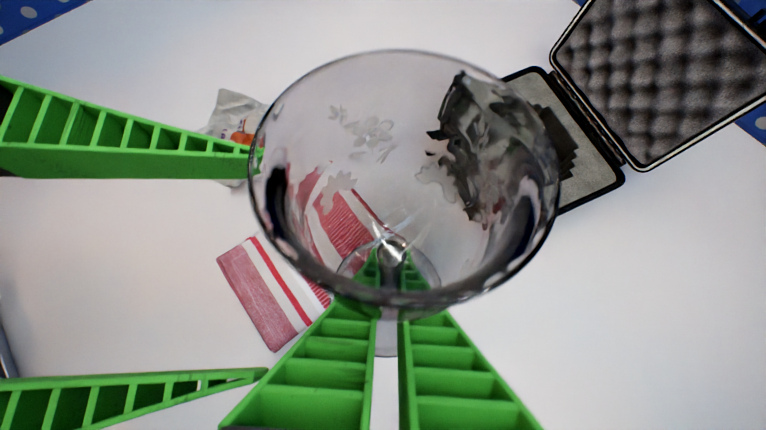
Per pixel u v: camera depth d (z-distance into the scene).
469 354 0.110
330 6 0.694
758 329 0.467
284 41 0.668
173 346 0.487
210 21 0.693
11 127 0.136
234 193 0.563
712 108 0.369
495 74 0.624
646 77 0.423
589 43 0.466
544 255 0.511
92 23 0.702
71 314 0.507
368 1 0.695
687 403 0.441
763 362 0.454
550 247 0.515
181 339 0.490
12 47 0.688
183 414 0.458
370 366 0.100
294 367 0.100
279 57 0.655
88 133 0.147
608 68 0.462
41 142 0.137
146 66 0.659
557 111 0.512
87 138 0.147
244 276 0.502
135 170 0.152
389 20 0.676
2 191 0.580
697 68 0.374
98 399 0.109
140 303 0.509
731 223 0.517
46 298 0.516
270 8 0.699
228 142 0.147
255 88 0.633
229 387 0.115
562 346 0.469
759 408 0.436
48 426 0.104
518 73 0.535
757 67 0.329
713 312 0.476
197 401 0.462
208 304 0.505
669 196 0.535
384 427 0.444
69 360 0.486
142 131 0.150
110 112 0.143
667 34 0.386
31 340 0.497
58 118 0.145
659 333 0.470
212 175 0.159
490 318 0.484
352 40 0.663
